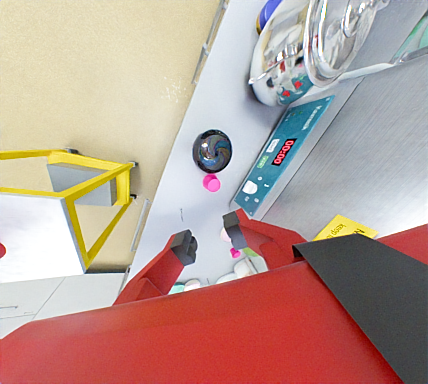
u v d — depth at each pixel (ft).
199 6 2.113
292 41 0.346
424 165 0.261
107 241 3.932
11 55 1.688
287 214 0.526
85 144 2.545
